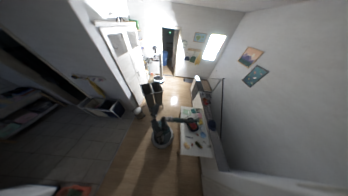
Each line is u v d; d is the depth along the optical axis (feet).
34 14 2.559
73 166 4.695
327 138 2.798
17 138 5.398
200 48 9.818
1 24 2.847
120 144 5.716
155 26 8.498
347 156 2.457
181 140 4.246
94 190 4.139
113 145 5.637
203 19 7.781
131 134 6.278
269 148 4.320
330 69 2.905
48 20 2.653
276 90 4.341
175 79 12.984
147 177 4.662
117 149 5.485
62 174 4.429
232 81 7.693
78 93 8.816
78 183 4.254
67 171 4.529
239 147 6.078
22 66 4.728
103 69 4.072
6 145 5.084
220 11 7.280
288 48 4.083
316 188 1.706
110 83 4.870
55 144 5.362
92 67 4.028
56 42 3.197
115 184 4.353
